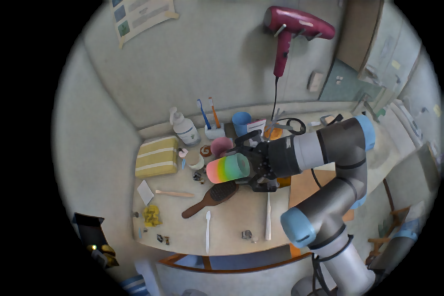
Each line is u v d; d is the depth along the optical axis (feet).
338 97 1.653
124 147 1.051
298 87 1.445
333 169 1.243
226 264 1.444
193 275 0.585
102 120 0.655
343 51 0.859
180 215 0.953
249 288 0.527
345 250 0.197
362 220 2.253
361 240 1.744
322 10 0.556
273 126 1.466
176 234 0.810
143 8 0.278
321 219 0.323
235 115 1.444
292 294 0.381
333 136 0.465
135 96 0.964
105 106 0.692
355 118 0.425
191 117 1.467
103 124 0.674
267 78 1.275
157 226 0.818
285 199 1.088
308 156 0.529
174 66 0.900
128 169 1.054
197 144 1.501
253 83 1.304
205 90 1.245
